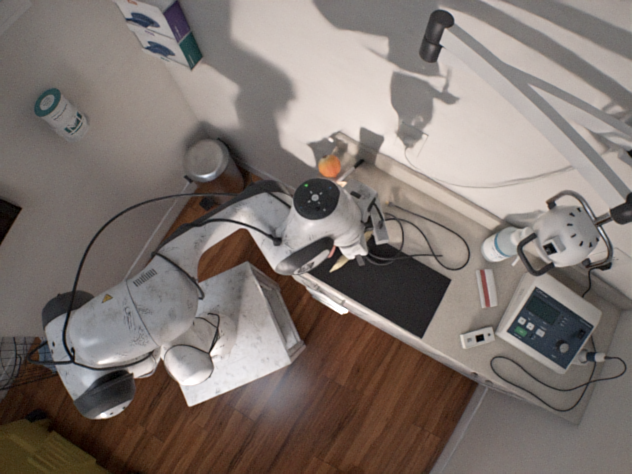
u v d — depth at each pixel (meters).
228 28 0.887
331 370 1.806
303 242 0.520
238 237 1.991
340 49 0.757
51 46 0.828
